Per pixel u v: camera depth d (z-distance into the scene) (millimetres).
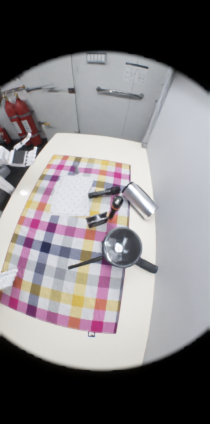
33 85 900
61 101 1153
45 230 418
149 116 1226
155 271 330
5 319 243
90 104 1214
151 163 597
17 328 237
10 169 1555
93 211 471
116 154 660
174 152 357
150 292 340
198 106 201
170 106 363
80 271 362
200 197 225
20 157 371
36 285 323
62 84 927
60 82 901
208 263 167
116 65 709
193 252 219
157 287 327
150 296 333
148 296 333
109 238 280
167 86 343
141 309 311
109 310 307
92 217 366
